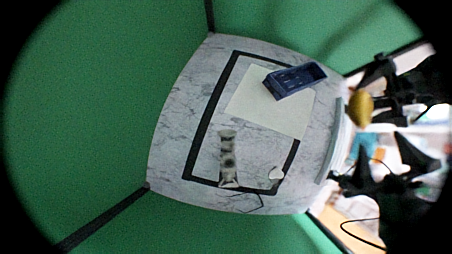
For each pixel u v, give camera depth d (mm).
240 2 184
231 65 401
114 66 129
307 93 397
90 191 108
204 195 375
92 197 107
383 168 529
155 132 386
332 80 404
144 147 342
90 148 129
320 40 261
